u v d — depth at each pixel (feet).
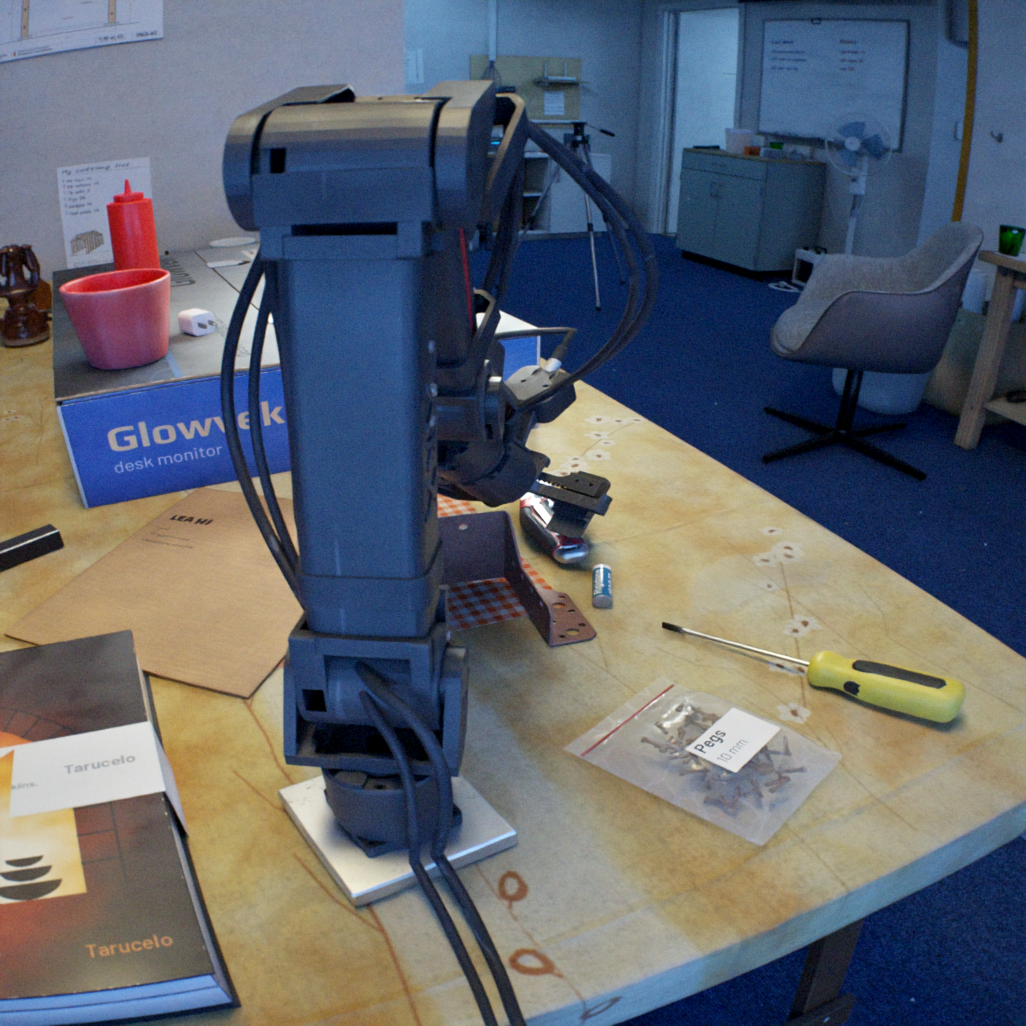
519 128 1.188
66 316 3.261
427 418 1.132
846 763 1.639
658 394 10.003
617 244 19.229
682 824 1.505
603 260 17.382
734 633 2.053
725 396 9.995
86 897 1.128
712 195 16.036
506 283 1.565
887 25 12.203
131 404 2.478
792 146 15.488
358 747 1.343
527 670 1.923
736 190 15.431
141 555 2.323
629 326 1.699
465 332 1.502
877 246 14.609
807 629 2.065
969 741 1.676
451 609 2.133
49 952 1.016
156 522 2.494
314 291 1.008
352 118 0.917
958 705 1.677
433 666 1.255
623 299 14.243
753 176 14.877
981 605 6.060
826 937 2.245
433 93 1.030
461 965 1.201
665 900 1.339
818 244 15.950
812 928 1.350
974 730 1.708
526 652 1.983
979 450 8.744
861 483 7.933
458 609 2.133
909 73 12.361
